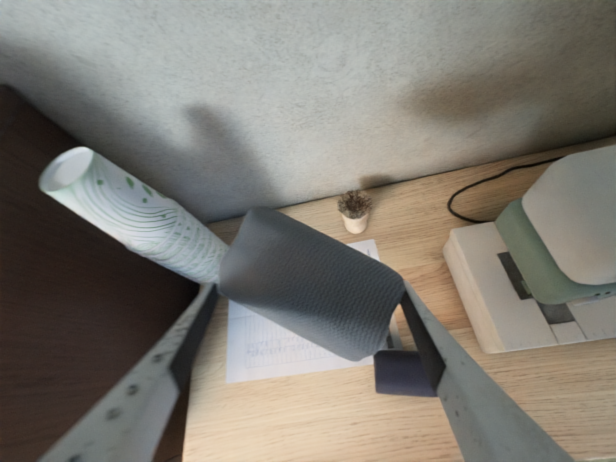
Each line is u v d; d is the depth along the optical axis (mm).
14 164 299
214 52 304
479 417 78
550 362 366
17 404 261
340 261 126
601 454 316
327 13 284
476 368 92
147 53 298
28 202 305
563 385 352
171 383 97
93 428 76
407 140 459
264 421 403
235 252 123
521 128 465
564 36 334
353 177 531
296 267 123
